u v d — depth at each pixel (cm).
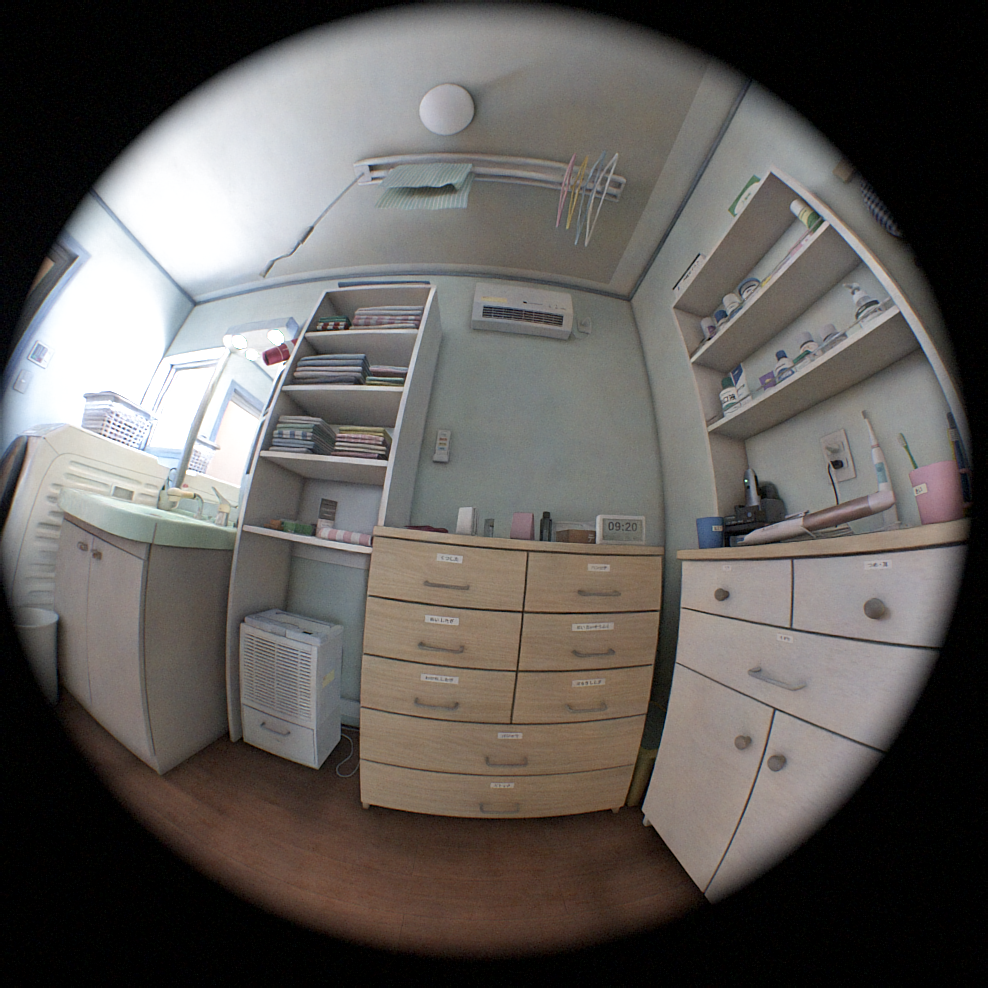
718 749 34.1
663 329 120.9
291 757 59.7
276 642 70.8
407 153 80.5
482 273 153.3
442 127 62.5
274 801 40.8
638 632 64.3
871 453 31.4
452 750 55.0
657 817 38.4
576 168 80.1
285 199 93.6
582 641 63.7
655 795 43.3
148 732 32.0
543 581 67.6
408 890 25.3
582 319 146.2
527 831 46.2
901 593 13.3
